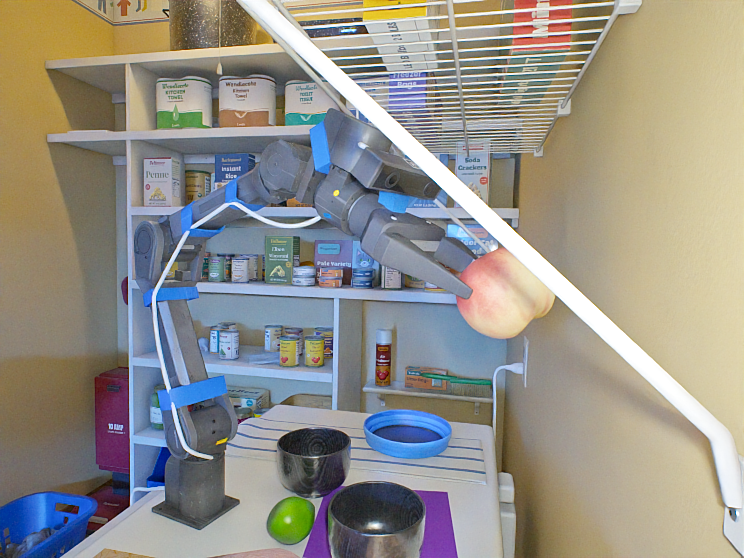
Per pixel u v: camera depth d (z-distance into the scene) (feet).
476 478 2.640
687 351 0.894
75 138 6.082
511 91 2.077
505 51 1.889
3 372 5.737
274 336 6.540
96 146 6.591
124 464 6.776
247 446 2.993
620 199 1.366
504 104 2.264
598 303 1.570
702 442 0.822
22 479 6.032
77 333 6.777
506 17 1.874
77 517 5.915
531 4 1.648
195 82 5.957
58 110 6.340
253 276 6.459
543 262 0.715
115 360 7.512
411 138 0.747
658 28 1.113
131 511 2.376
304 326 6.847
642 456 1.110
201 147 6.485
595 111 1.718
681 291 0.931
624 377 1.266
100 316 7.179
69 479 6.737
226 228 7.018
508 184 6.123
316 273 6.239
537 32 1.650
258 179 1.845
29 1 5.882
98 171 7.037
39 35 6.031
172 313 2.285
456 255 1.601
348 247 6.129
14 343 5.859
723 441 0.674
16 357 5.892
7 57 5.639
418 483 2.590
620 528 1.251
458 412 6.442
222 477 2.257
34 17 5.955
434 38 1.652
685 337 0.905
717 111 0.814
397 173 1.446
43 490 6.334
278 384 6.990
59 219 6.418
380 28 1.516
